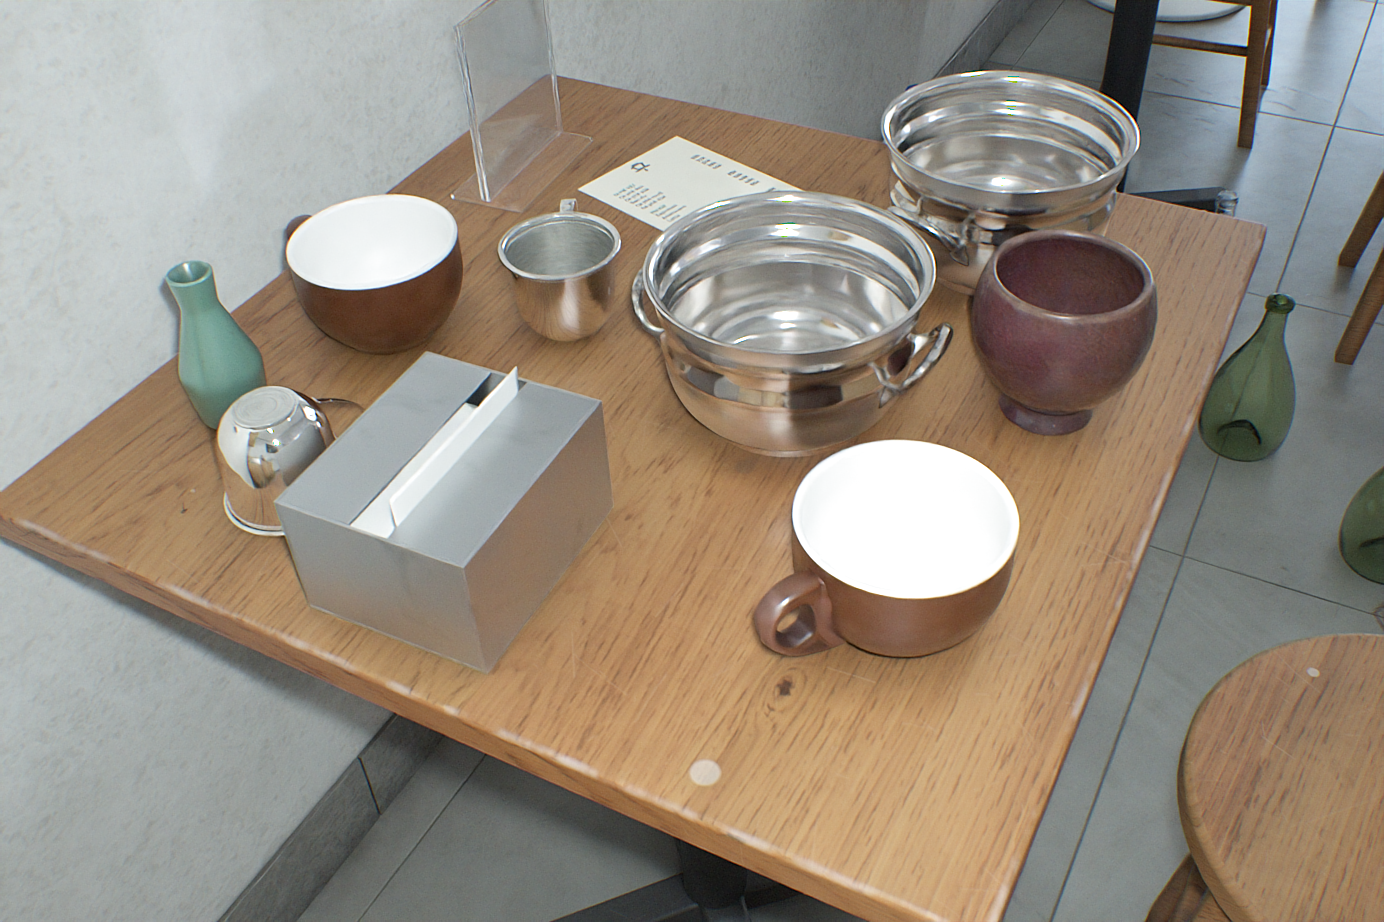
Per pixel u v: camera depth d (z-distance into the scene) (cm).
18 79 78.3
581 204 97.9
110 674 99.3
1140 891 129.4
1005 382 73.6
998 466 75.0
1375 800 84.2
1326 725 88.7
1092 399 72.7
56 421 88.2
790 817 58.6
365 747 133.8
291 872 127.5
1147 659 150.8
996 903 55.1
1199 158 232.8
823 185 98.5
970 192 79.9
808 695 63.6
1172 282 87.6
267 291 91.2
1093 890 129.7
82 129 83.4
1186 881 112.3
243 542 73.0
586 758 61.4
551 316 82.4
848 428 73.2
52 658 93.7
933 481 67.3
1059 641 65.4
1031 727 61.6
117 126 85.7
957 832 57.7
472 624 63.1
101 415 81.8
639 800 60.2
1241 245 90.5
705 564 70.3
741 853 58.7
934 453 66.1
